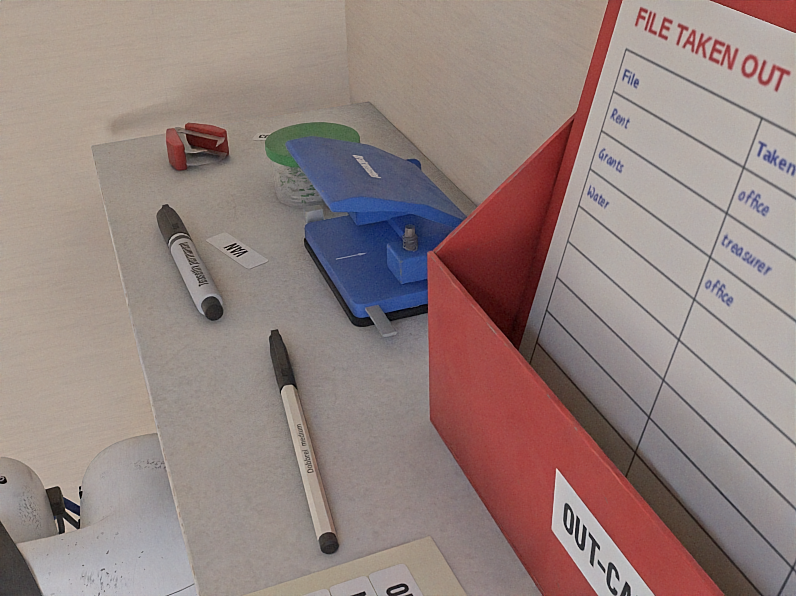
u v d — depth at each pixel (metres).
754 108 0.310
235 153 0.770
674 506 0.344
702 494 0.330
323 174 0.539
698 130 0.335
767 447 0.303
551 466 0.339
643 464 0.361
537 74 0.551
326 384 0.499
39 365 0.951
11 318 0.916
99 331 0.957
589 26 0.486
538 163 0.416
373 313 0.534
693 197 0.337
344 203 0.512
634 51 0.369
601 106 0.388
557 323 0.417
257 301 0.572
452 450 0.446
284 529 0.410
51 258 0.902
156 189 0.715
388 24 0.778
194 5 0.835
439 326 0.426
